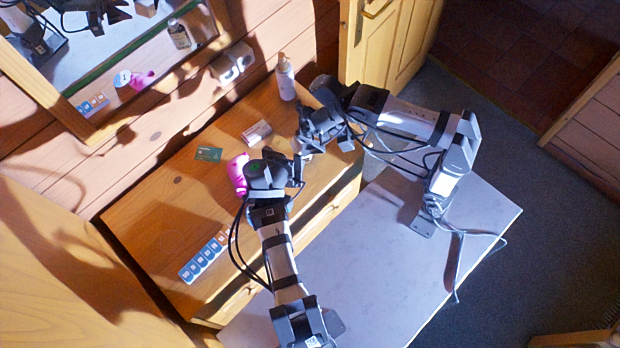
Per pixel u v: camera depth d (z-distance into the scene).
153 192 1.337
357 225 1.302
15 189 0.939
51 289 0.692
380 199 1.332
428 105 2.418
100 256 1.100
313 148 1.096
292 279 0.805
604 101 1.820
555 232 2.105
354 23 1.384
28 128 0.943
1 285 0.568
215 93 1.361
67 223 1.081
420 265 1.247
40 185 1.079
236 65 1.291
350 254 1.268
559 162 2.250
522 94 2.424
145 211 1.313
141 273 1.350
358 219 1.309
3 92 0.846
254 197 0.908
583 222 2.119
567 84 2.439
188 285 1.219
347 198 1.706
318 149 1.114
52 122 0.981
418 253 1.261
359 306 1.208
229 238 0.895
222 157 1.376
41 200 1.045
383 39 1.717
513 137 2.319
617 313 1.941
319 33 1.582
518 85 2.449
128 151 1.240
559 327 1.932
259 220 0.901
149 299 1.178
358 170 1.533
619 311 1.943
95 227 1.312
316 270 1.253
